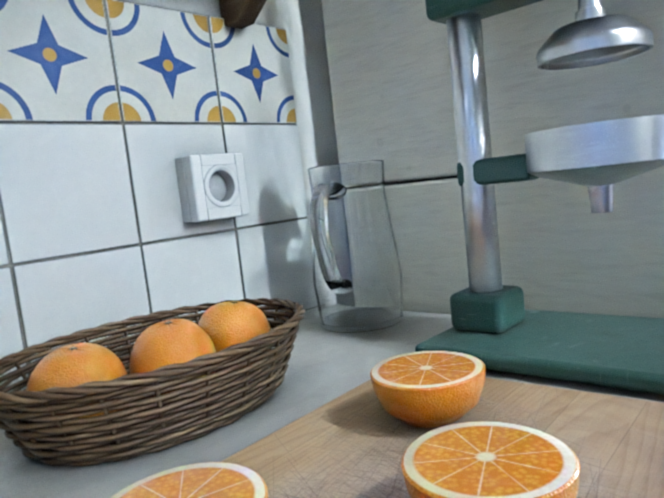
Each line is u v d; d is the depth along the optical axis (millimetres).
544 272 671
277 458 352
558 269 660
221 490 249
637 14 567
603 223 619
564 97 626
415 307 805
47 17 591
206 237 733
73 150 609
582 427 348
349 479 317
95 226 626
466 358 389
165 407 414
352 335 702
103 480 396
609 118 599
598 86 601
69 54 607
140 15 668
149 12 677
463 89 562
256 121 795
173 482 261
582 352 488
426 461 255
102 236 632
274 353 492
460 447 264
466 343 550
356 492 303
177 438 434
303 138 876
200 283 725
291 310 585
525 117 658
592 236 628
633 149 442
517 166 538
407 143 771
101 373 437
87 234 619
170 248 694
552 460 244
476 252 580
